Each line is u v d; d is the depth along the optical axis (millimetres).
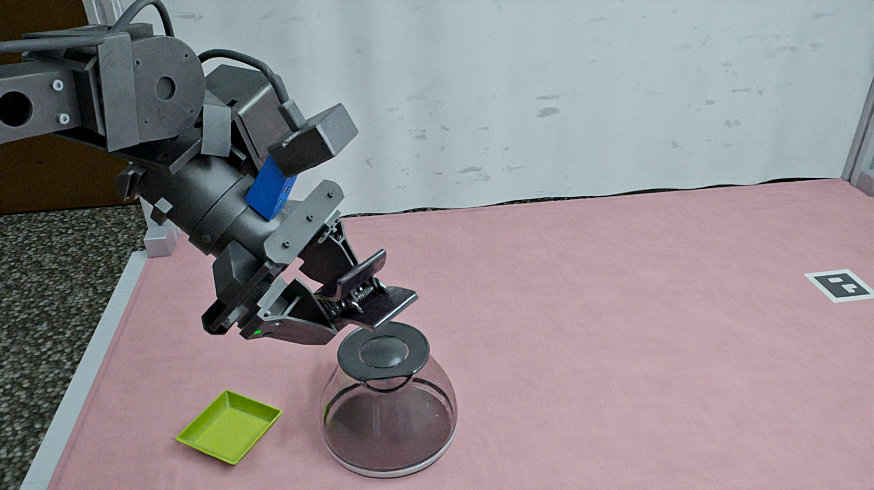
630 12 1085
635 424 784
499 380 851
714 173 1268
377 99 1109
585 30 1095
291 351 907
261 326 435
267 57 1052
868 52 1166
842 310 952
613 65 1128
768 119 1212
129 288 1045
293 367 880
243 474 737
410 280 1040
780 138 1247
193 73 418
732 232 1135
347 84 1098
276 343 921
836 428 772
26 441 1835
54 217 2891
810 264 1050
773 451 746
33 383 2027
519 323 945
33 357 2127
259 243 460
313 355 899
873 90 1192
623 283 1020
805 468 726
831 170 1286
